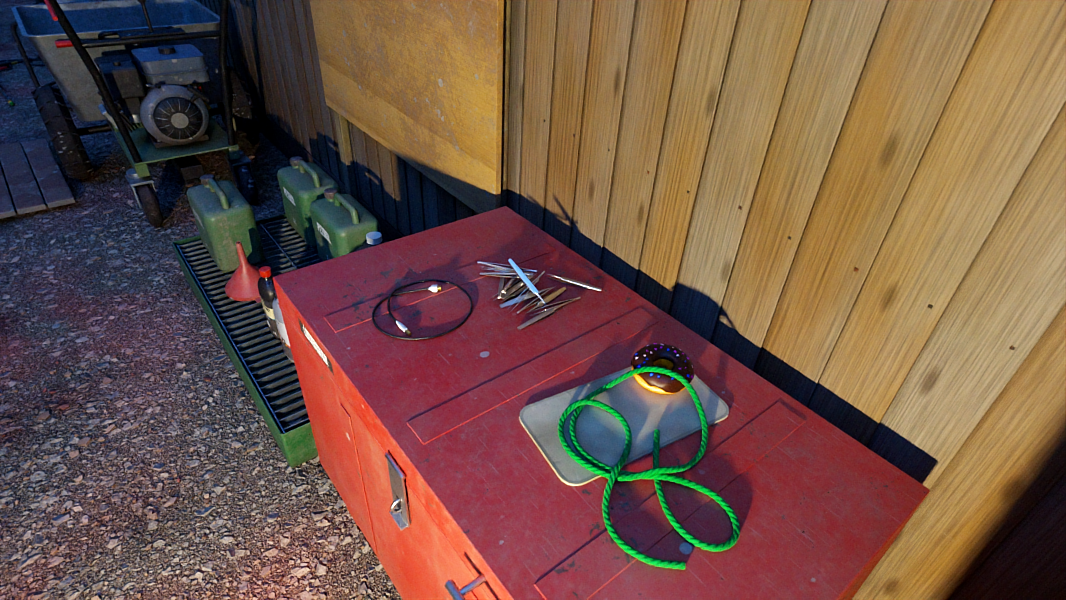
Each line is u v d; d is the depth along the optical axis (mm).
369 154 2172
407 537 964
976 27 661
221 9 2105
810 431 885
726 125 958
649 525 739
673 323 1080
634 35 1043
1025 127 657
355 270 1157
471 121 1457
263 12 2569
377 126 1906
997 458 803
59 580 1255
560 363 972
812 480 812
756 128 915
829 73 803
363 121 1981
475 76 1377
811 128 848
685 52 972
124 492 1435
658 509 758
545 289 1125
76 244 2290
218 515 1400
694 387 941
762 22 853
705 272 1096
